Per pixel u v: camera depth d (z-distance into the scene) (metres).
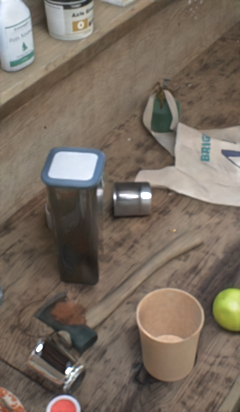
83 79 1.595
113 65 1.691
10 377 1.169
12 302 1.306
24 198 1.545
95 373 1.171
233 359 1.187
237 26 2.246
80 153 1.238
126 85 1.780
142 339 1.127
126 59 1.736
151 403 1.121
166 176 1.554
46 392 1.144
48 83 1.479
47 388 1.150
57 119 1.556
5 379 1.166
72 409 0.985
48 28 1.327
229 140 1.690
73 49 1.289
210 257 1.389
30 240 1.444
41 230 1.469
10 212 1.516
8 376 1.171
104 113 1.730
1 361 1.197
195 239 1.399
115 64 1.698
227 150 1.602
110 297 1.281
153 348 1.105
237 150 1.605
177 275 1.351
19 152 1.472
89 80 1.619
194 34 2.035
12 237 1.453
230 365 1.177
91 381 1.159
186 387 1.144
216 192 1.549
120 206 1.453
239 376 1.158
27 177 1.529
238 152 1.601
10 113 1.400
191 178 1.572
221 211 1.503
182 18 1.932
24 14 1.174
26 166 1.511
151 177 1.570
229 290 1.228
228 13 2.203
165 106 1.723
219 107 1.848
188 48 2.030
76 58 1.540
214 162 1.609
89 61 1.592
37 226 1.480
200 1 1.990
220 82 1.956
